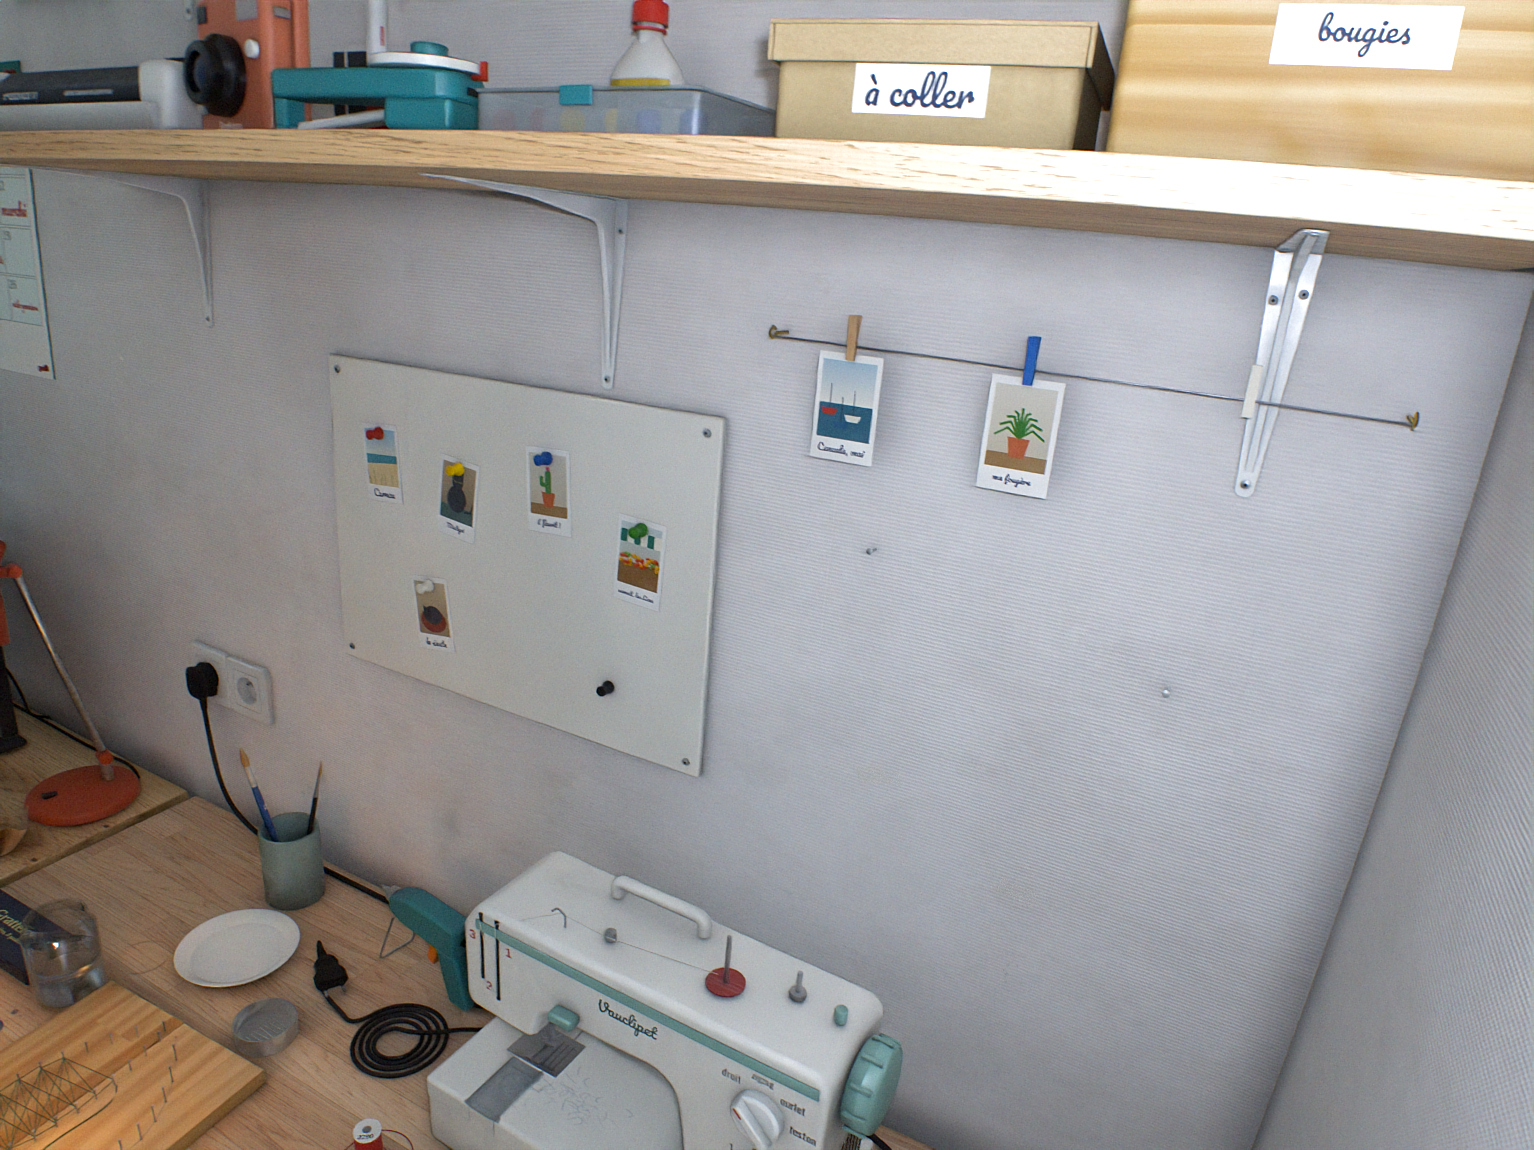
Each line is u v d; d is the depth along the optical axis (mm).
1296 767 712
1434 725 587
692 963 778
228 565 1245
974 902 867
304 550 1165
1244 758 728
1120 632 747
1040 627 775
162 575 1322
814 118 510
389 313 1006
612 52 817
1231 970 773
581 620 978
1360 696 680
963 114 481
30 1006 994
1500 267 546
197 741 1388
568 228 881
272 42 717
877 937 925
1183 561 713
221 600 1271
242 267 1093
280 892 1174
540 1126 831
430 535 1046
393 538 1074
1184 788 755
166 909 1163
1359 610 667
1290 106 404
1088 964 831
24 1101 864
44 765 1430
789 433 833
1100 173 423
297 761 1283
